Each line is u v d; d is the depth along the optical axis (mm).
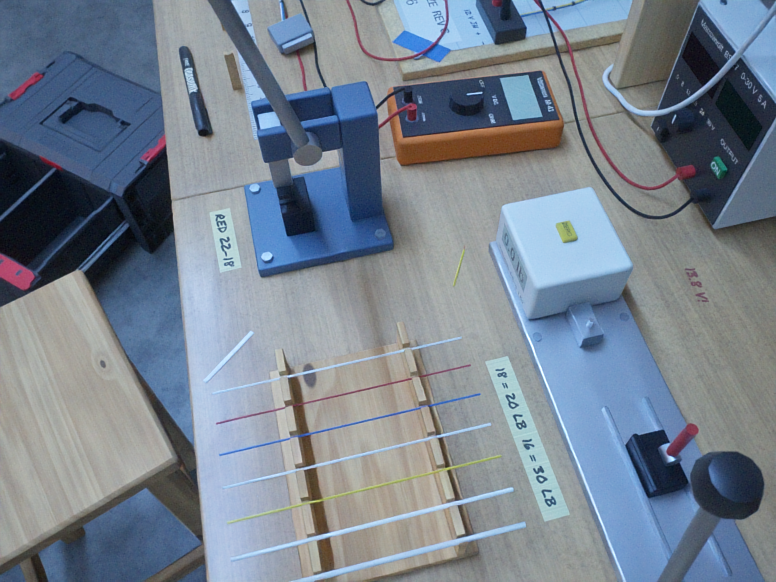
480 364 567
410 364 523
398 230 642
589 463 509
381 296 605
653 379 543
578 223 563
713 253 619
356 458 520
